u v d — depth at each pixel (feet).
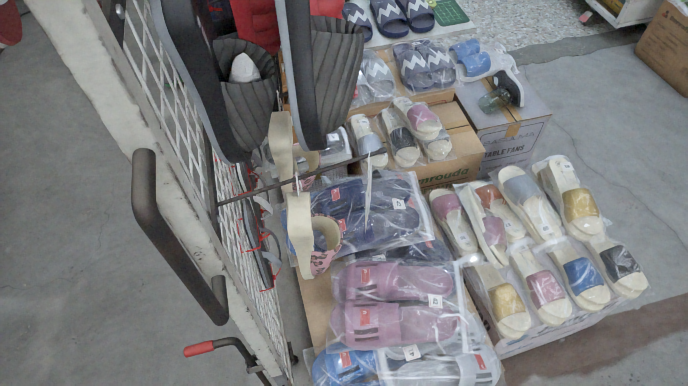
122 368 4.538
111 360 4.589
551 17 8.114
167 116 6.780
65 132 6.625
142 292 5.038
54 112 6.898
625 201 5.626
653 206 5.570
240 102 1.710
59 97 7.109
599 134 6.333
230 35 2.687
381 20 5.618
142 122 1.116
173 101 6.984
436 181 4.964
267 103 1.787
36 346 4.696
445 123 4.993
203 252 1.653
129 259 5.299
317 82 1.675
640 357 4.477
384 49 5.603
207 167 2.032
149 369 4.525
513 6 8.362
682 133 6.305
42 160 6.297
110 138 6.527
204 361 4.559
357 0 6.200
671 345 4.540
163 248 1.191
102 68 0.974
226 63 1.855
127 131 1.126
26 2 0.831
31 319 4.878
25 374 4.525
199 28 1.479
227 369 4.506
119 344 4.687
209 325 4.787
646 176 5.858
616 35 7.709
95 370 4.532
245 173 3.178
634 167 5.954
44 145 6.474
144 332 4.758
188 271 1.324
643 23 7.800
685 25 6.443
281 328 4.267
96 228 5.578
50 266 5.269
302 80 1.662
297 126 1.758
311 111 1.724
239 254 2.547
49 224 5.632
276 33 2.161
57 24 0.877
